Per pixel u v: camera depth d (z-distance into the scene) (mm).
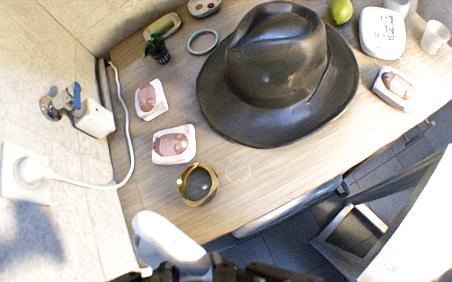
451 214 296
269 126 426
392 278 297
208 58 522
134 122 526
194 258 162
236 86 417
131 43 633
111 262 351
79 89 367
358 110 404
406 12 399
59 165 343
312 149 405
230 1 586
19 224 219
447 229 291
